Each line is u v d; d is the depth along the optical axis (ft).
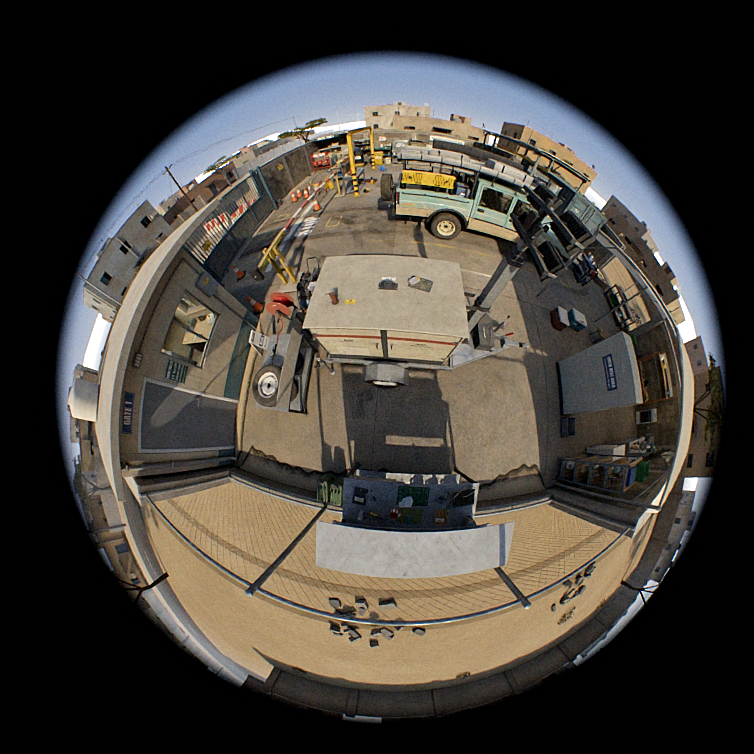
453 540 3.562
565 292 11.608
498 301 11.011
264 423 9.447
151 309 2.844
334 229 12.794
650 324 6.127
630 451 5.401
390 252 11.898
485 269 11.650
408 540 3.605
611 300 11.240
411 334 5.684
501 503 7.709
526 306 11.007
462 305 5.620
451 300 5.656
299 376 9.432
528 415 9.425
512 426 9.322
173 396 4.758
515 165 5.703
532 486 8.496
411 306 5.595
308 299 9.557
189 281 4.488
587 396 7.041
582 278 11.692
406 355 7.514
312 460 9.064
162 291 3.147
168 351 7.508
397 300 5.644
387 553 3.466
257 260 12.386
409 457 9.104
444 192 8.802
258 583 2.015
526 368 10.019
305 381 9.373
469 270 11.568
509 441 9.153
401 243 12.143
